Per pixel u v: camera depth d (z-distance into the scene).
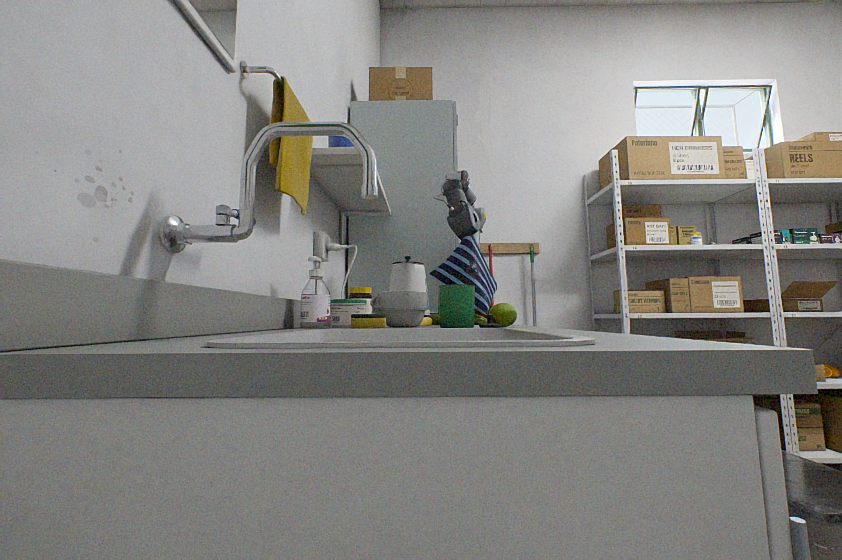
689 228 2.611
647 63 2.936
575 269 2.755
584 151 2.858
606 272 2.750
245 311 0.657
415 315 0.864
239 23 0.705
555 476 0.254
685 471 0.253
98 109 0.398
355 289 1.067
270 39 0.847
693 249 2.311
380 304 0.877
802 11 2.972
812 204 2.792
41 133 0.339
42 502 0.256
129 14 0.441
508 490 0.253
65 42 0.362
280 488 0.255
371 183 0.510
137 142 0.452
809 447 2.270
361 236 1.617
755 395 2.638
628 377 0.257
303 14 1.081
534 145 2.868
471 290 0.789
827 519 1.080
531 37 2.972
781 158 2.407
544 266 2.760
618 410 0.258
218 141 0.629
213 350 0.283
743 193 2.549
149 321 0.428
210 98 0.607
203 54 0.589
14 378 0.261
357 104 1.688
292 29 0.989
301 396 0.258
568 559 0.248
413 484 0.254
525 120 2.892
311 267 1.137
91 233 0.388
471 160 2.860
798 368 0.256
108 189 0.410
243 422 0.260
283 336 0.479
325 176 1.157
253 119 0.759
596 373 0.257
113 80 0.418
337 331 0.670
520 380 0.257
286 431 0.259
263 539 0.251
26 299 0.297
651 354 0.259
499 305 0.847
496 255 2.773
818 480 1.305
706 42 2.951
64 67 0.361
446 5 2.984
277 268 0.876
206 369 0.261
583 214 2.802
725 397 0.259
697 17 2.976
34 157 0.332
